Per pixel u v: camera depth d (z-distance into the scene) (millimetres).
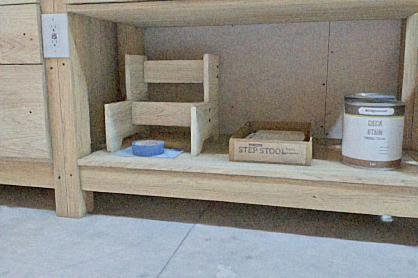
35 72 1228
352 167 1149
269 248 1082
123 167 1231
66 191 1296
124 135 1459
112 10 1172
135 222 1266
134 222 1266
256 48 1679
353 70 1597
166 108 1473
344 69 1605
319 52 1618
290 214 1326
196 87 1774
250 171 1129
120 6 1144
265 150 1186
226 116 1761
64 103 1242
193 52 1752
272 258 1026
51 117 1262
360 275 942
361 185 1065
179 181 1199
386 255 1039
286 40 1643
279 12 1232
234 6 1099
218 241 1125
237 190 1157
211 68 1449
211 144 1491
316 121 1665
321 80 1634
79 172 1284
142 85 1601
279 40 1650
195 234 1172
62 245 1110
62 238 1155
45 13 1208
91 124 1511
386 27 1541
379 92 1586
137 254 1053
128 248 1088
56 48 1211
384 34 1547
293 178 1101
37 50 1214
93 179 1274
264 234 1170
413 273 947
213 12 1217
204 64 1406
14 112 1272
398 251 1061
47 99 1256
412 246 1088
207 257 1033
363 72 1589
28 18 1204
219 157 1277
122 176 1246
